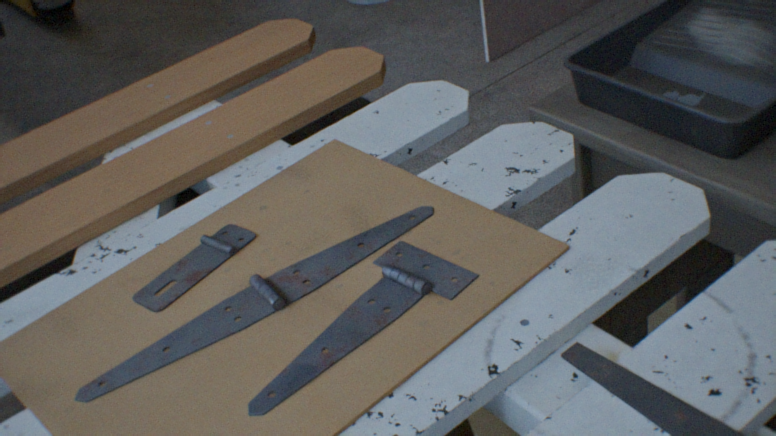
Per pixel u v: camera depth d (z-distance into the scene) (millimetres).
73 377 686
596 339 658
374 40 2847
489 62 2611
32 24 3437
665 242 702
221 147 928
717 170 1118
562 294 676
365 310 689
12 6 3627
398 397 623
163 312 729
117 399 660
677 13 1367
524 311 668
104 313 741
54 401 669
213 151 924
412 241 748
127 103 1041
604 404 589
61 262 913
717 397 578
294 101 979
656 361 610
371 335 666
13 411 1803
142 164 927
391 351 653
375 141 888
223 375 662
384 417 611
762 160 1119
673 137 1177
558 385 630
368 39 2859
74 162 974
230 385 652
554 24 2716
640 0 2762
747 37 1279
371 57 1031
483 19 2580
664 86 1284
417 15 2939
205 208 845
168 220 839
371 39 2856
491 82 2519
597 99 1251
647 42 1335
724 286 655
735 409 569
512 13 2625
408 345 655
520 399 626
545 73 2509
